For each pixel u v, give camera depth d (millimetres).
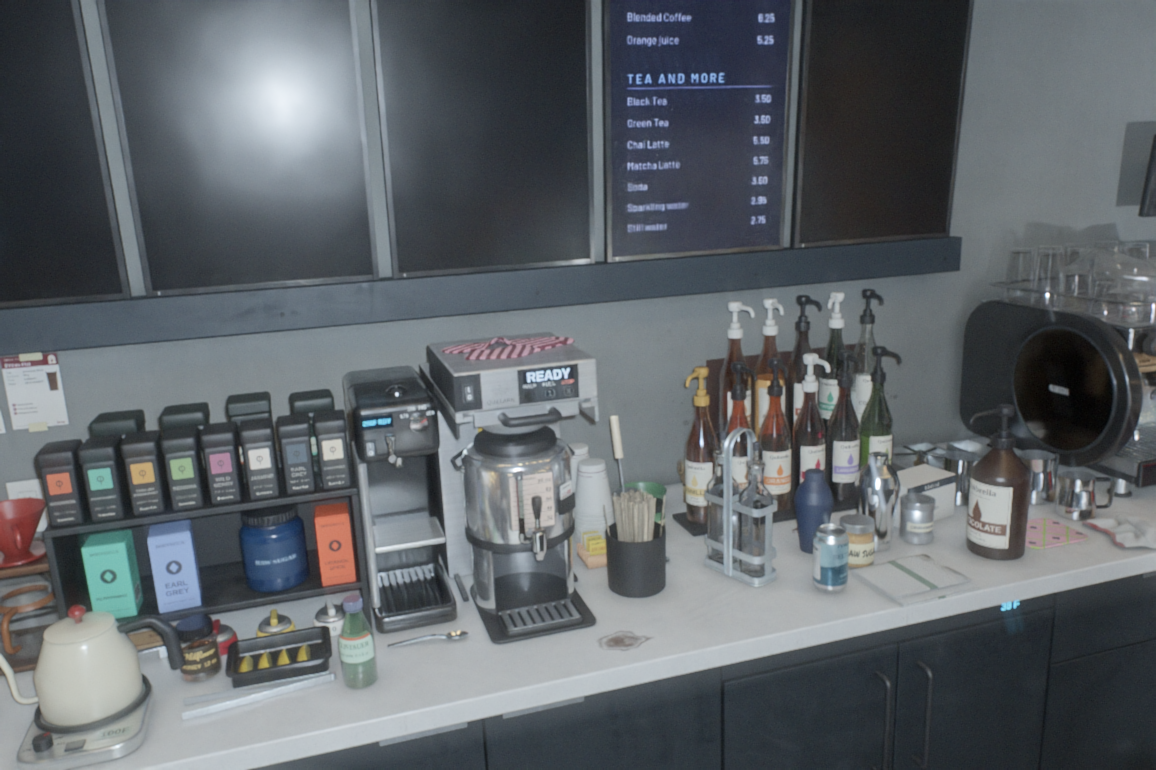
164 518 1497
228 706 1426
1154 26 2492
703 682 1593
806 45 2063
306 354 1991
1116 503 2090
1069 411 2159
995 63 2364
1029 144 2452
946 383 2542
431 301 1949
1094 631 1865
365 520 1622
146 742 1349
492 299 1989
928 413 2546
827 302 2367
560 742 1529
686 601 1712
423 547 1844
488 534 1632
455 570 1849
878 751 1755
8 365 1816
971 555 1854
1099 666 1893
